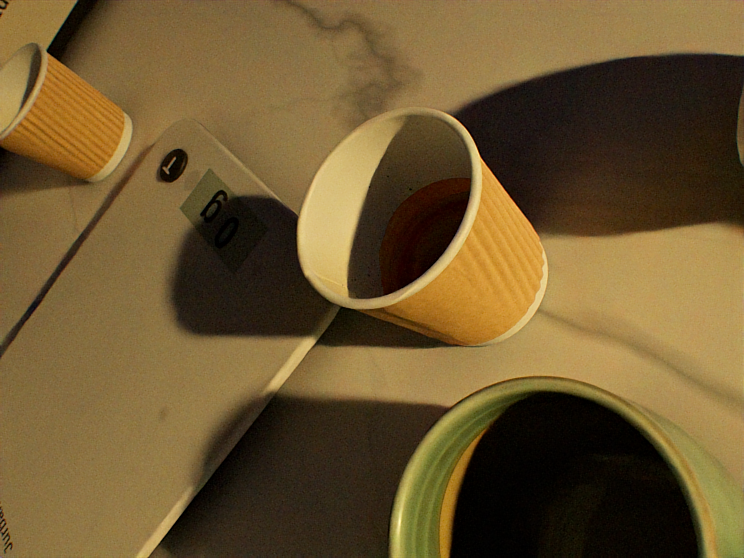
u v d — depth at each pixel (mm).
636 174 232
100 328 346
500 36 287
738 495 148
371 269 241
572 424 190
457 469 180
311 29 363
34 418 352
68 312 368
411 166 233
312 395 278
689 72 233
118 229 368
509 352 236
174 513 275
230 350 287
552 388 152
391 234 249
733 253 206
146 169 373
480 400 160
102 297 354
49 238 445
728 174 214
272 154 345
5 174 517
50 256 436
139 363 318
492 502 197
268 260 293
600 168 240
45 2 497
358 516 247
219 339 293
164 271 332
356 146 223
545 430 191
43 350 369
